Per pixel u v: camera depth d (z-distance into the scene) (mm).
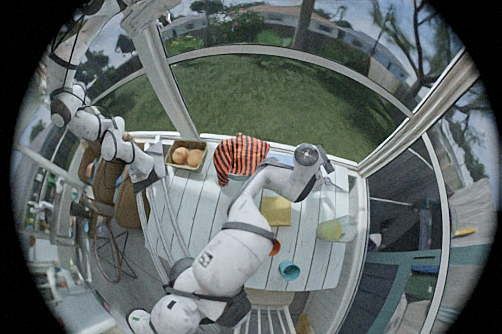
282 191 401
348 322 700
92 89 2240
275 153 751
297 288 490
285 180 391
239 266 193
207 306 168
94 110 500
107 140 307
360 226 709
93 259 769
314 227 609
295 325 816
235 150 545
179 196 655
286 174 395
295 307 941
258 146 541
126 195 796
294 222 620
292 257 556
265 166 415
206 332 730
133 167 557
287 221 617
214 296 178
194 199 652
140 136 944
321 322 545
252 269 207
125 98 2539
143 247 1123
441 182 145
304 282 501
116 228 1149
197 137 882
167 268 1068
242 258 202
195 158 676
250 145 538
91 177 1033
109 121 314
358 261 614
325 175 713
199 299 176
